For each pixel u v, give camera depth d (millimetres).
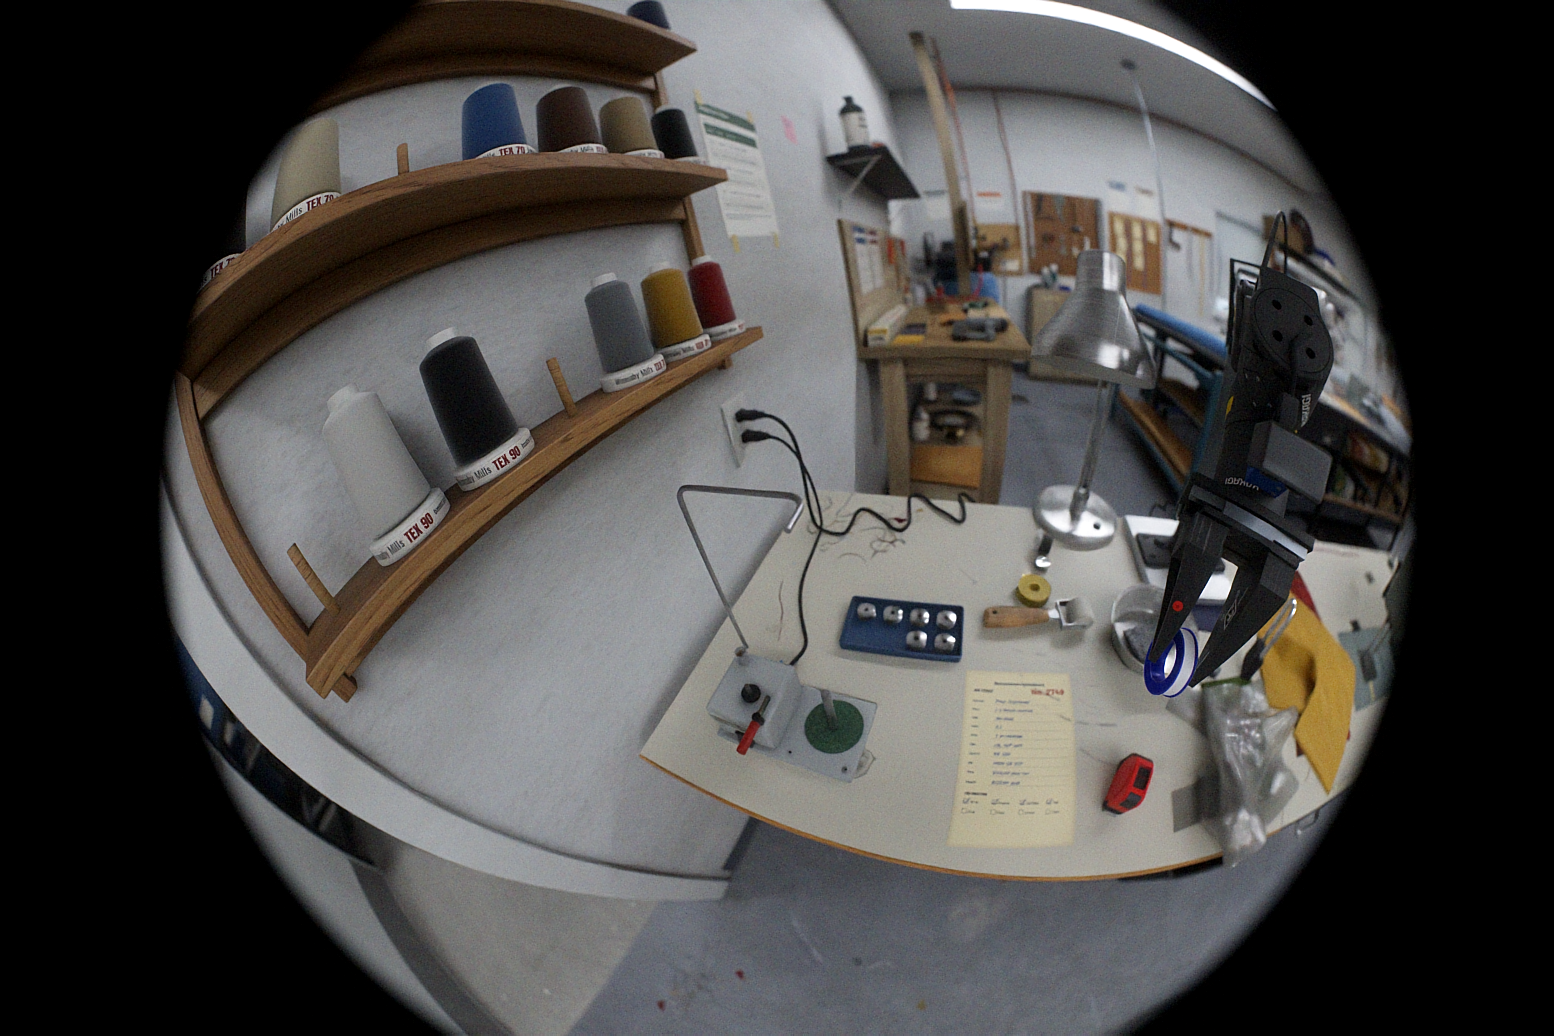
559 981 331
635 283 388
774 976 447
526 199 208
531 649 315
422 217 128
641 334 324
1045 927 386
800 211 752
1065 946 304
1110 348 221
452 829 178
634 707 451
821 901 632
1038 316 2662
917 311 1775
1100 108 1197
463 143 122
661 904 639
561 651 350
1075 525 530
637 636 458
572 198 257
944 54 1221
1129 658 320
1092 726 297
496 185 155
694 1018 311
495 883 591
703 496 567
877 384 1544
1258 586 90
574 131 185
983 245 2653
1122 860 159
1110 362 224
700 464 552
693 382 516
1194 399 1509
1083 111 1326
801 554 648
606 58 194
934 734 357
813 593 571
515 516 299
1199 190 1111
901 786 318
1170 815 165
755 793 339
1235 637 104
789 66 580
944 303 1652
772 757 367
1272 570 84
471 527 189
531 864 247
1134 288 2184
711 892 611
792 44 562
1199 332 1018
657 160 263
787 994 394
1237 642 102
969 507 658
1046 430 2283
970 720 357
